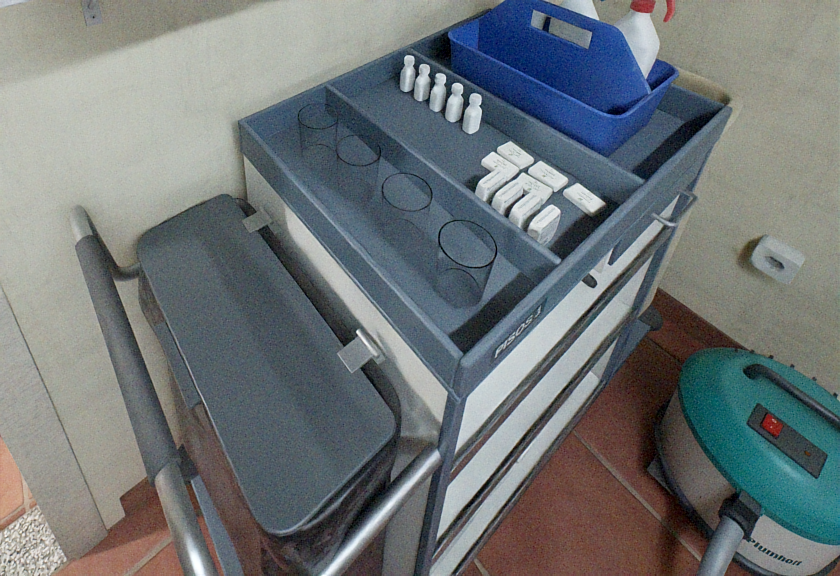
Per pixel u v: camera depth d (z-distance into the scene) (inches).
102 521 45.81
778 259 49.81
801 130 47.13
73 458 40.55
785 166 48.87
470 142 36.40
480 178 33.25
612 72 34.98
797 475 38.02
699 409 43.35
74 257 34.20
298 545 20.23
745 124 50.62
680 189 34.32
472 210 28.97
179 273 30.03
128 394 20.05
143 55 31.84
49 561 45.63
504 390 30.08
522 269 26.89
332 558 21.42
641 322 55.28
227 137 38.42
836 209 46.64
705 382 44.40
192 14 32.86
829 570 40.02
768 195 50.66
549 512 47.31
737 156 51.95
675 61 54.41
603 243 26.76
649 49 34.11
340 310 30.06
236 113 38.08
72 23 28.53
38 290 33.47
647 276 42.66
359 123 36.63
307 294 29.37
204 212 34.13
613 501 47.88
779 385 41.90
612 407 54.57
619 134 33.19
